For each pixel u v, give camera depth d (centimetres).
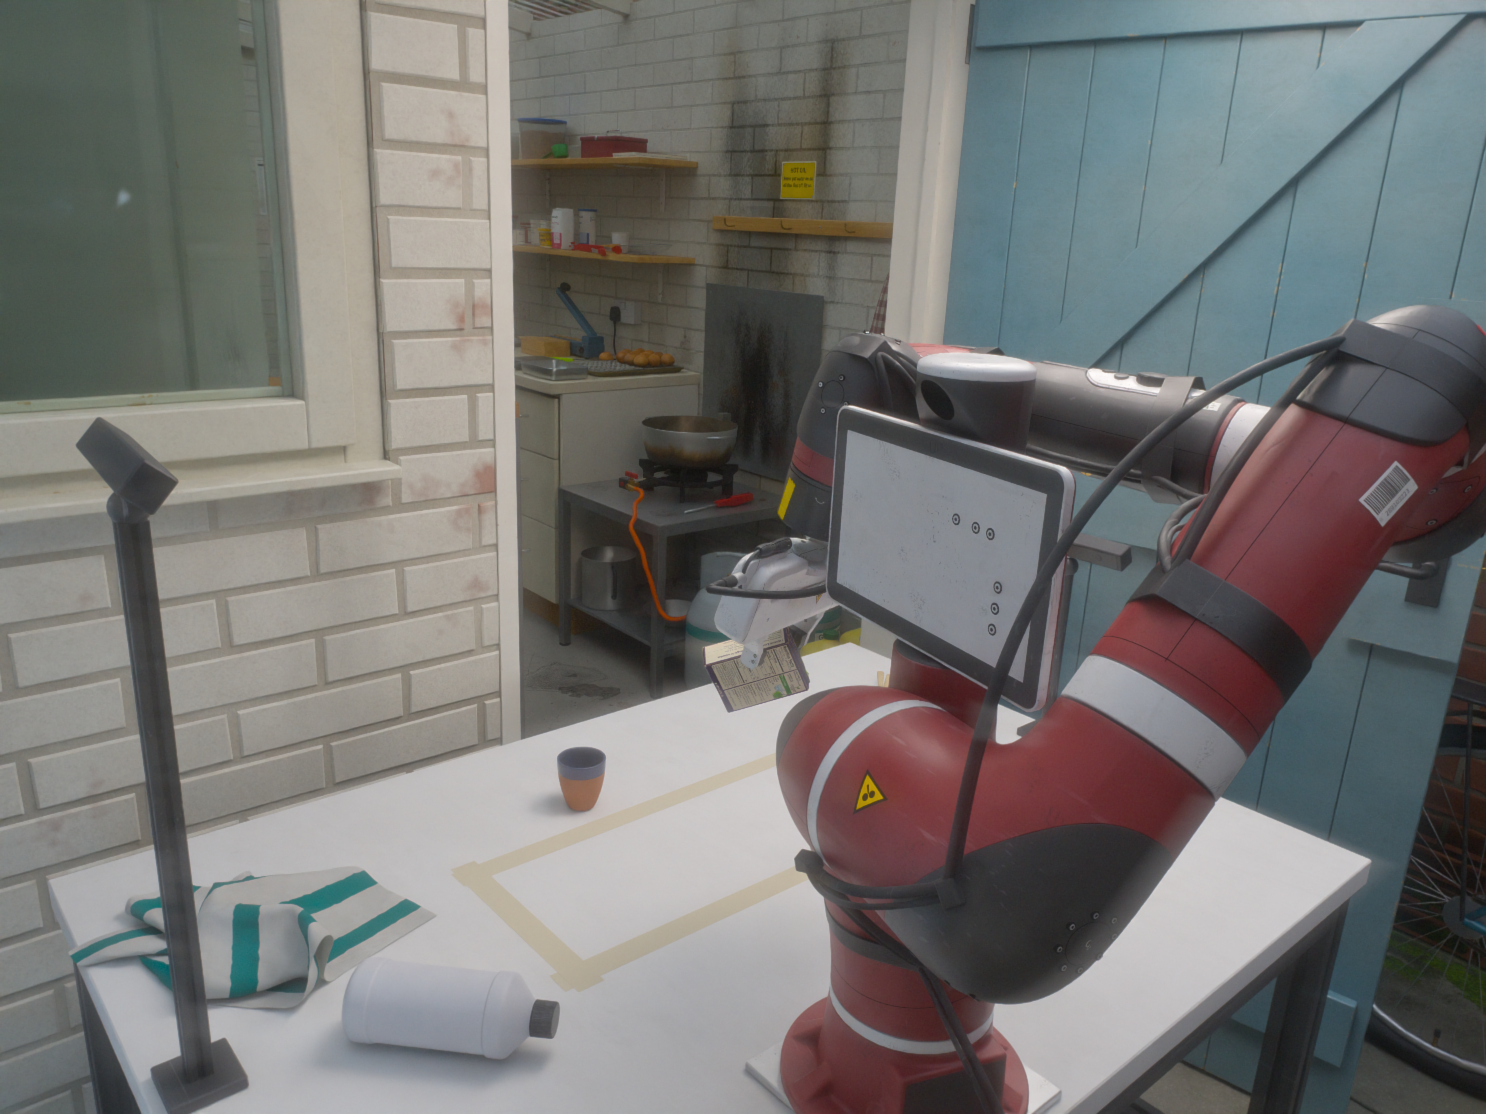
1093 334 183.2
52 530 120.4
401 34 130.8
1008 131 187.7
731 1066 96.6
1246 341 170.3
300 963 103.2
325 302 132.7
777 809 139.2
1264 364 64.9
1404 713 166.5
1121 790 61.4
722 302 382.8
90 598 124.6
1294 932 121.1
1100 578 193.1
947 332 202.6
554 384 362.5
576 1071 95.2
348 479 136.5
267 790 143.8
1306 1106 188.4
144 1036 97.0
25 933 129.4
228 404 129.5
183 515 128.6
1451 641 158.7
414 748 156.2
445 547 151.4
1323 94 155.4
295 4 122.5
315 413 135.2
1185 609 63.3
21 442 116.3
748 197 366.3
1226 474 65.5
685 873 124.7
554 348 425.6
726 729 160.4
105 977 104.1
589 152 395.7
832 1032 91.2
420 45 132.5
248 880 113.1
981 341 198.6
